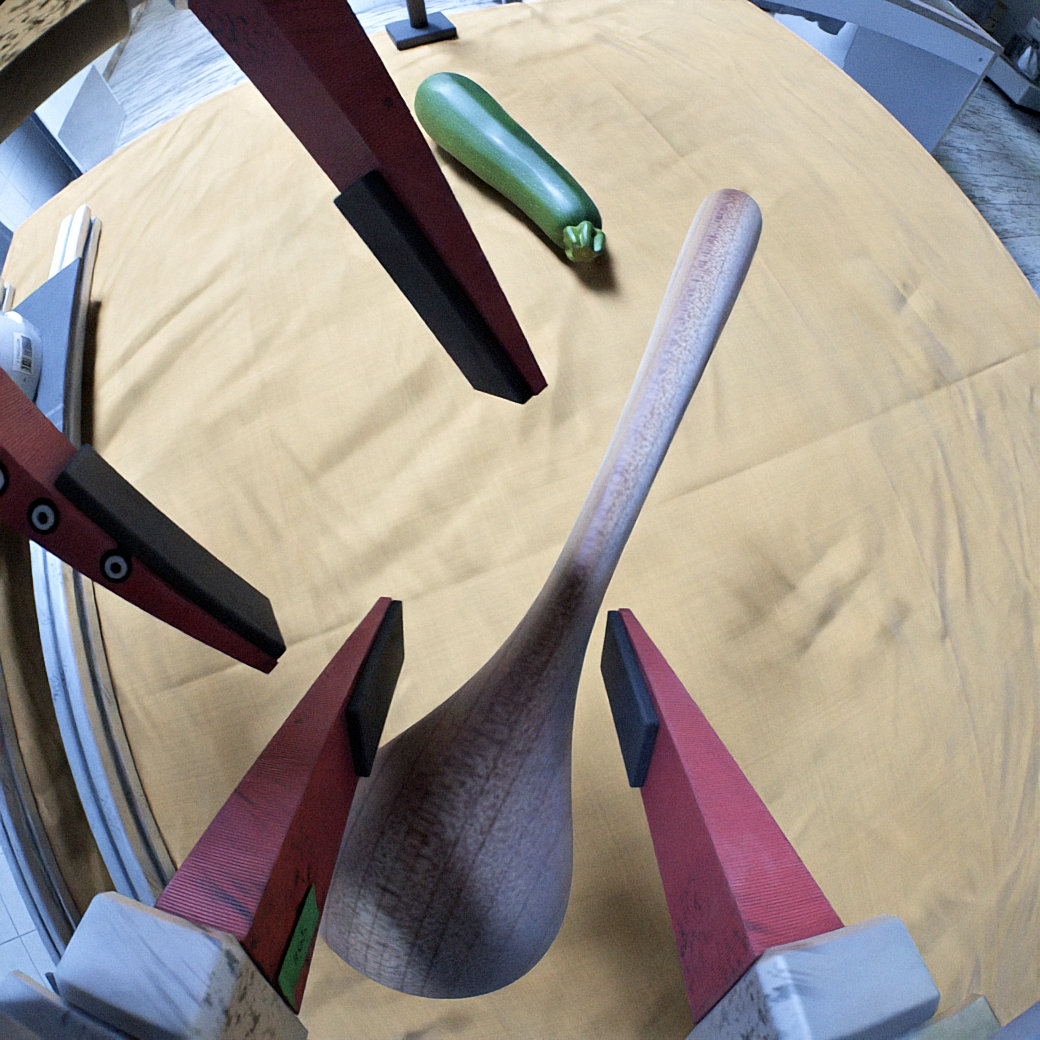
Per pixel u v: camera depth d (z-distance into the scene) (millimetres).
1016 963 175
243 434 268
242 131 336
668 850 55
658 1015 196
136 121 1616
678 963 204
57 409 237
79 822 216
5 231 1103
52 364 246
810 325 280
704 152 315
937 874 205
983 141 1573
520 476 260
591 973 204
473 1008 199
